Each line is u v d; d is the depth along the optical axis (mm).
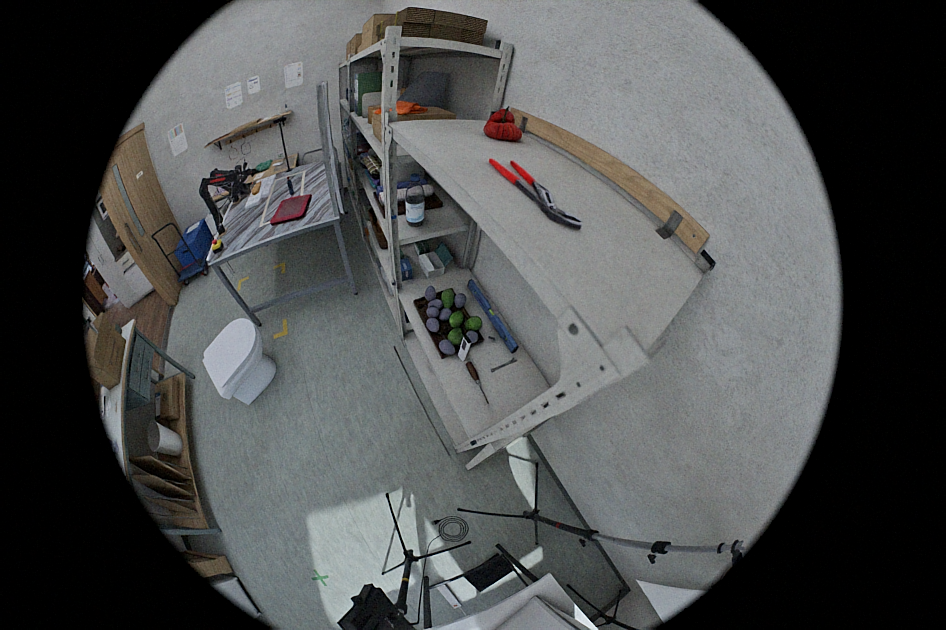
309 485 1040
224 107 1157
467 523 1069
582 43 366
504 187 392
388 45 423
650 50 234
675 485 477
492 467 1315
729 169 240
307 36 1109
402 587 405
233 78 971
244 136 1587
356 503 1046
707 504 323
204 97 869
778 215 162
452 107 1040
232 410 1163
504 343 1171
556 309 272
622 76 346
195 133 1091
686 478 438
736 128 176
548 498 1193
